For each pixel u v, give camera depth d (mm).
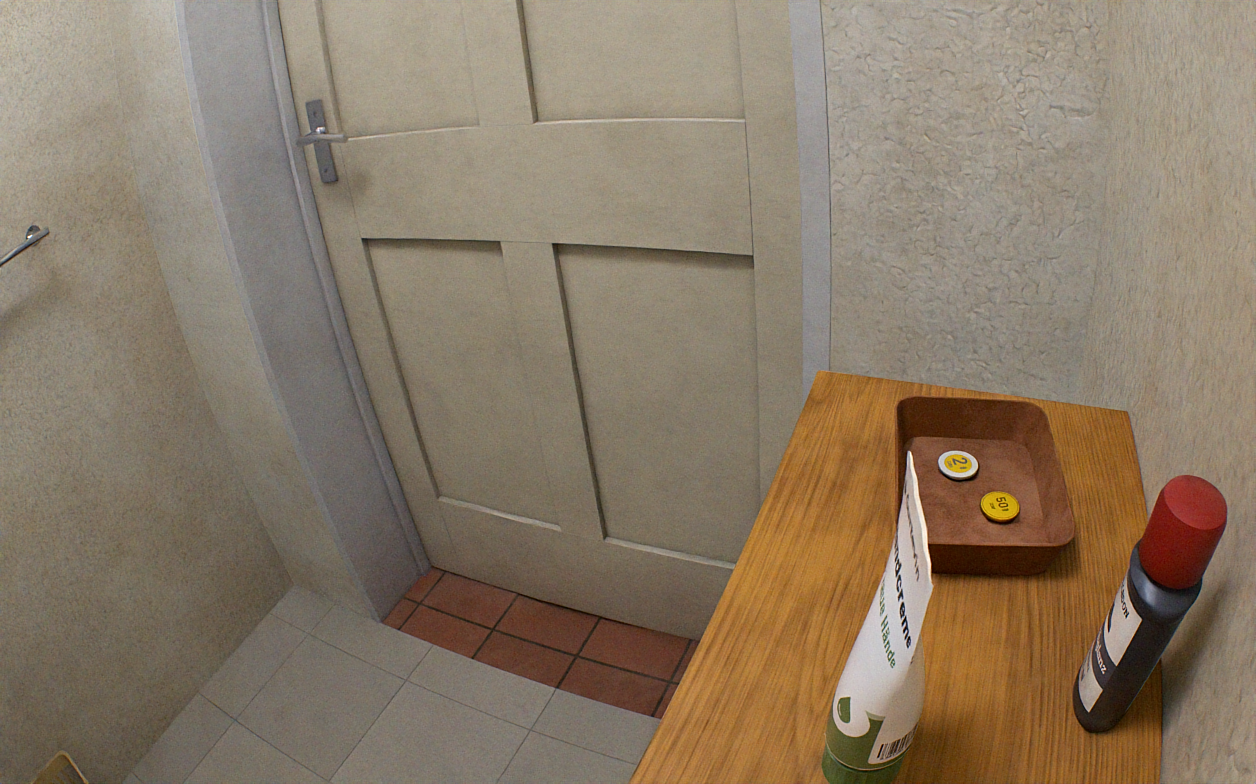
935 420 442
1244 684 168
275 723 1294
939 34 558
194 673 1346
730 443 1162
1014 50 534
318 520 1416
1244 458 222
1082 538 352
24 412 945
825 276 729
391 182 1143
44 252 952
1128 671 223
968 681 293
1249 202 224
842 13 584
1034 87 543
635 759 1215
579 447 1278
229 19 962
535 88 975
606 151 972
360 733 1284
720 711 303
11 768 791
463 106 1034
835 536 388
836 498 414
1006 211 615
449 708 1341
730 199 940
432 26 979
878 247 690
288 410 1256
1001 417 429
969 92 574
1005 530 367
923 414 443
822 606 348
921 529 189
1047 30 509
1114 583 319
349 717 1319
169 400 1286
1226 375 255
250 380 1261
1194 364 305
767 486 1159
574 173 1009
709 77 876
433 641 1498
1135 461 395
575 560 1449
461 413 1378
